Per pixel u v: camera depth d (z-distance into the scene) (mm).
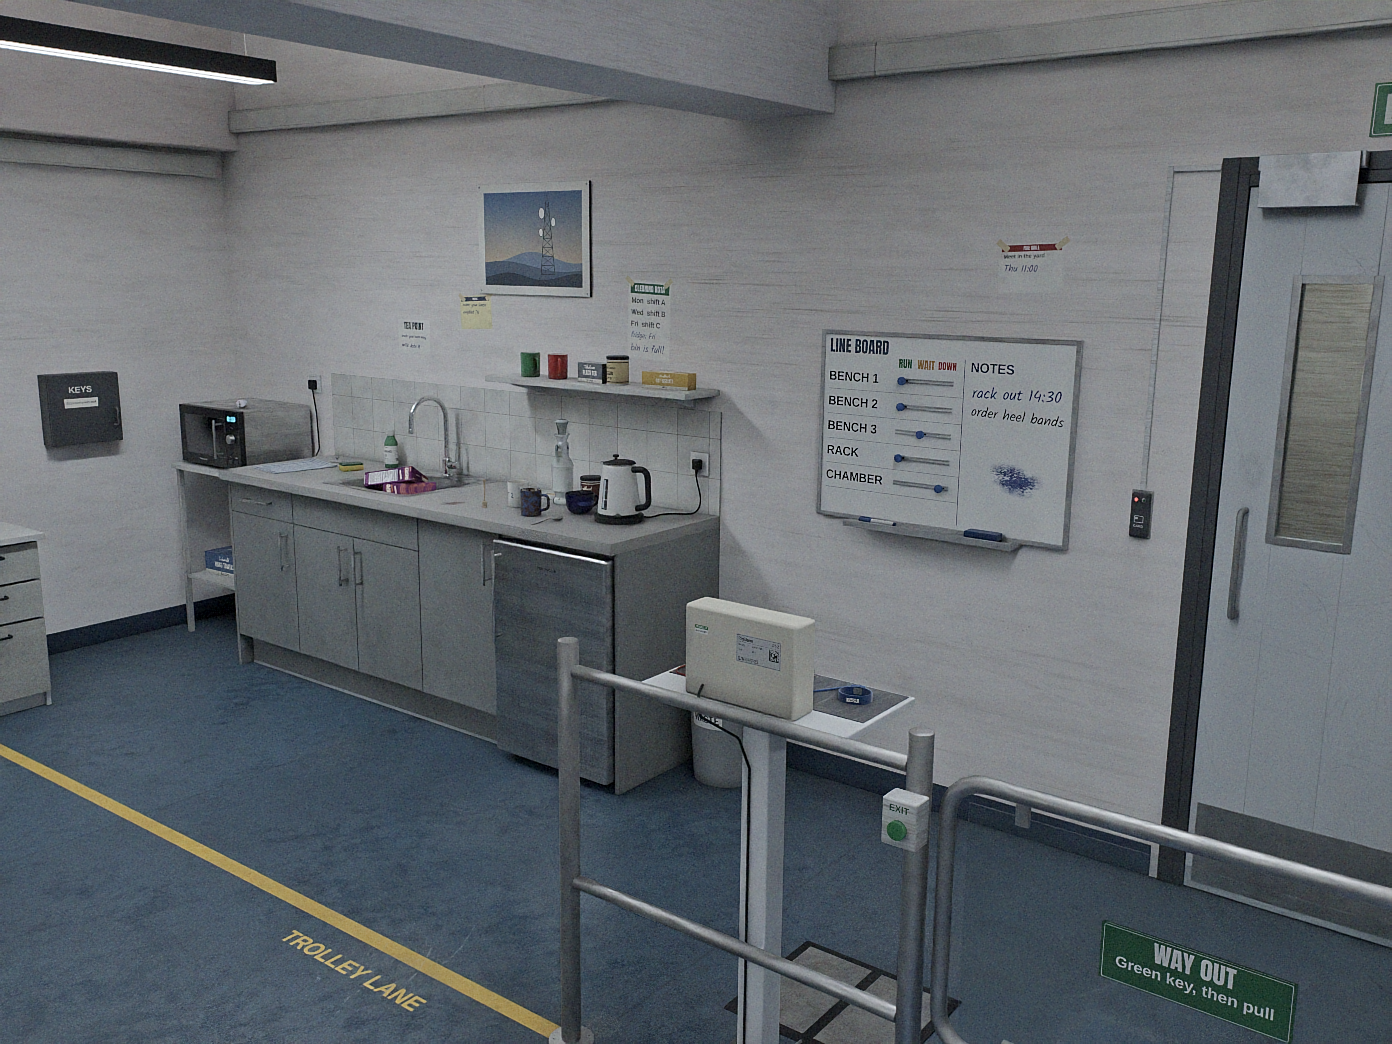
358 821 4098
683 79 3420
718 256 4423
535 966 3267
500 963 3280
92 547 5874
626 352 4751
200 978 3205
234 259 6206
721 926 3473
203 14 2574
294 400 6085
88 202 5658
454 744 4756
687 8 3395
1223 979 1975
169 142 5768
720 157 4354
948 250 3888
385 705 5156
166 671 5565
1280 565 3430
